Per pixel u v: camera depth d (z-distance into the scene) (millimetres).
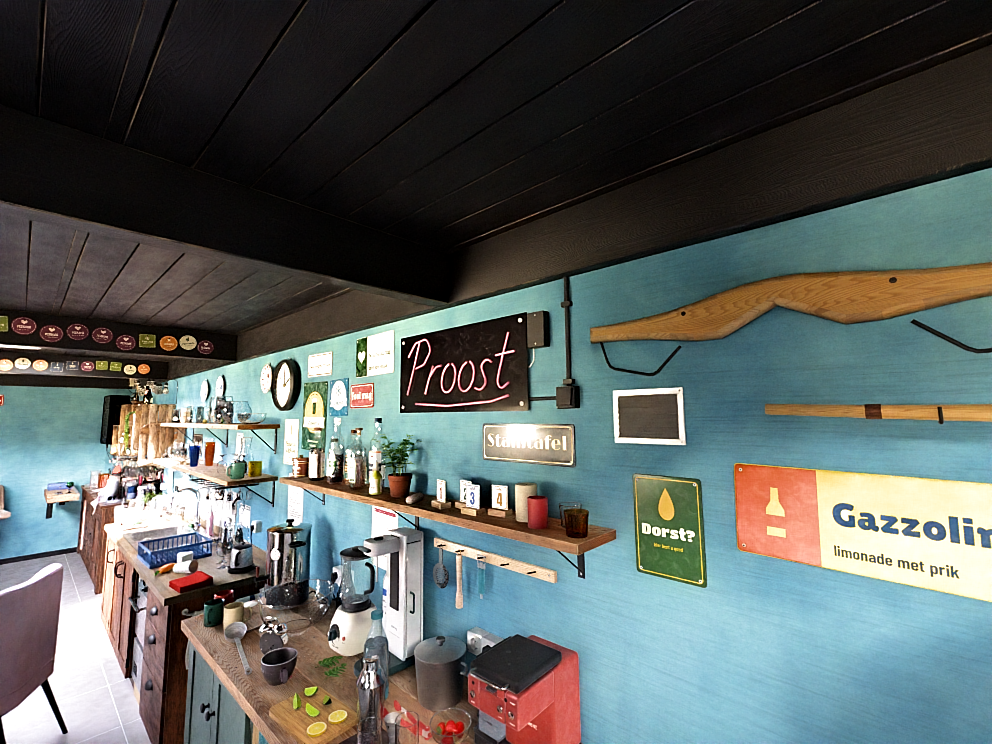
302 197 1333
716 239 1144
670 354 1204
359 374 2302
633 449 1256
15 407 5926
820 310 942
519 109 959
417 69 844
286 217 1335
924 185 881
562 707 1189
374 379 2210
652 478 1206
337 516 2360
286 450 2854
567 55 815
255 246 1264
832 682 921
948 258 850
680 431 1164
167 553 2889
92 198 1015
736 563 1058
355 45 789
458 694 1470
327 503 2445
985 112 796
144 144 1067
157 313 2803
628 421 1266
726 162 1093
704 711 1082
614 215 1296
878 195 919
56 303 2528
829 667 926
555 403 1451
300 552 2252
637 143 1084
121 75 852
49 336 2766
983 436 802
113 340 2988
